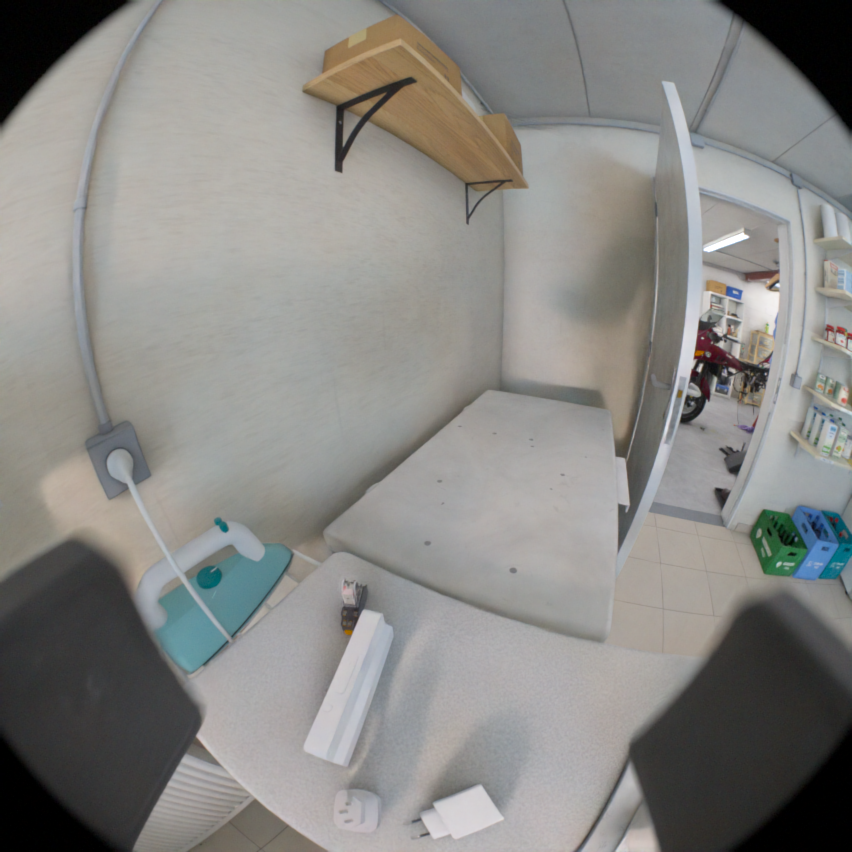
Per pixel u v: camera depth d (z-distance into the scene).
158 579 0.263
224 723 0.202
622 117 0.856
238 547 0.381
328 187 0.512
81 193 0.130
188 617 0.283
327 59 0.312
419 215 0.818
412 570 0.491
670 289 0.851
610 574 0.440
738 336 3.525
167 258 0.302
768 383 1.126
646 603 1.133
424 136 0.623
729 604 0.943
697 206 0.459
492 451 0.849
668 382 0.800
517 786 0.159
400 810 0.142
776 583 0.890
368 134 0.540
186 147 0.240
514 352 1.822
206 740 0.172
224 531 0.355
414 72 0.325
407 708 0.257
